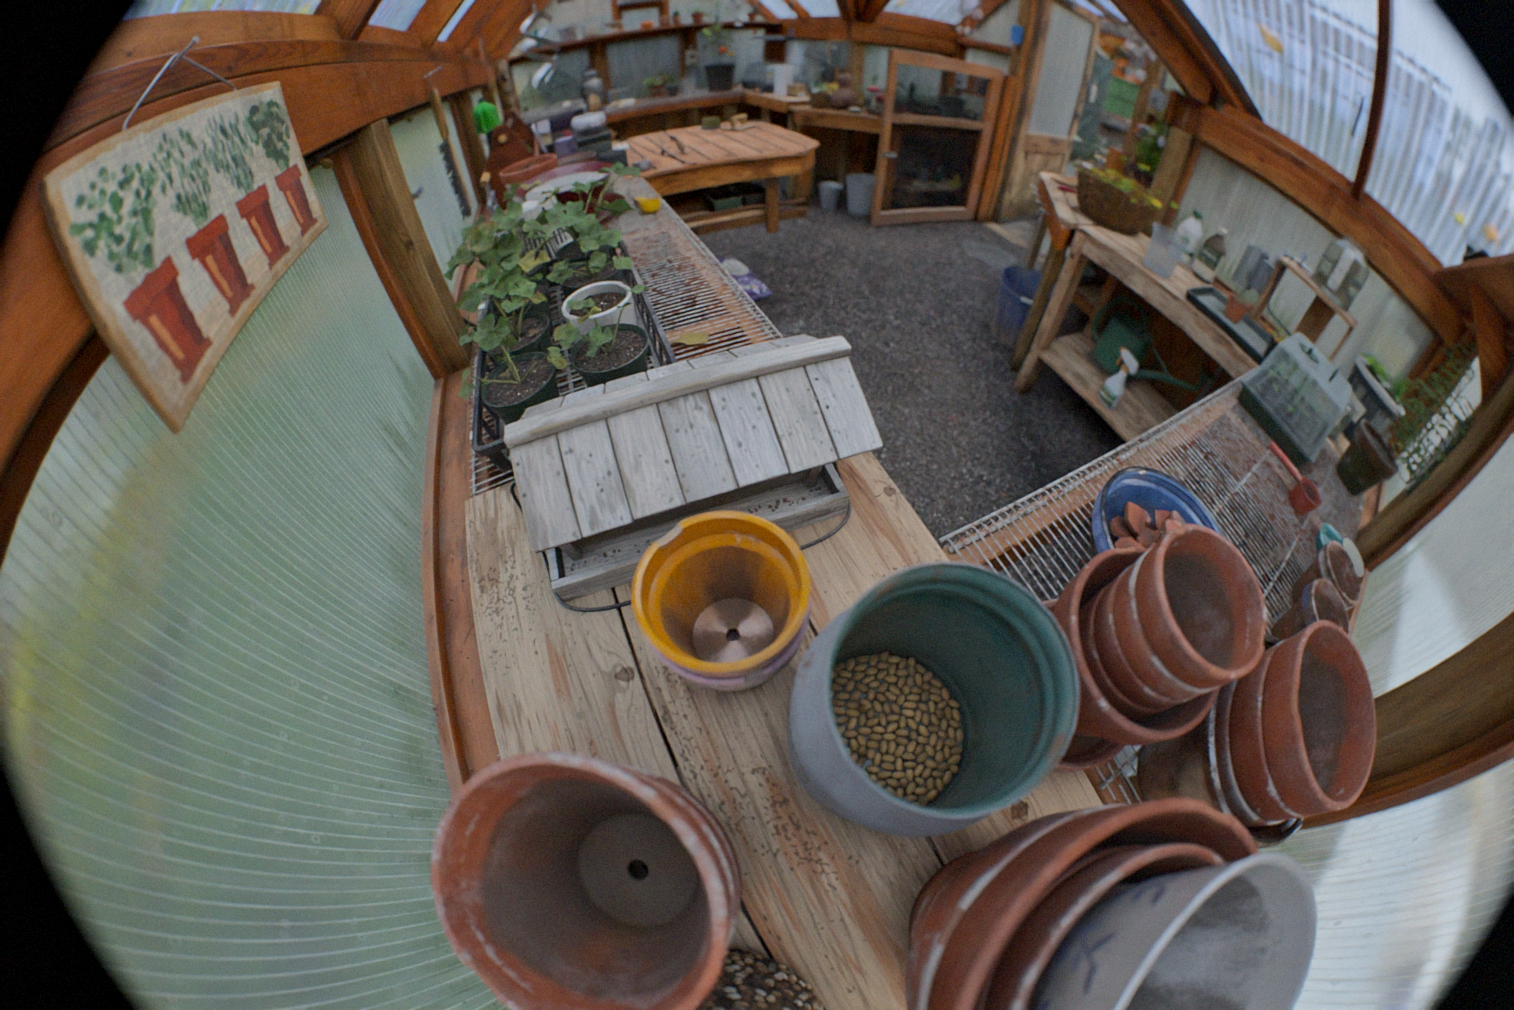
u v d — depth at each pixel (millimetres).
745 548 370
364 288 448
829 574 488
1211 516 427
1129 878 177
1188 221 1060
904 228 2803
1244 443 668
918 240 2687
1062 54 1899
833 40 2197
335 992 76
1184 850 138
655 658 433
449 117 939
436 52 578
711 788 366
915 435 1687
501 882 185
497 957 138
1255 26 342
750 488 488
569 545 445
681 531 346
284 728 175
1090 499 560
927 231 2796
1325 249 616
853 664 424
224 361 182
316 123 205
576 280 683
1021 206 2974
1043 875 146
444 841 159
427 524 513
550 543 356
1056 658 229
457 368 718
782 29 2557
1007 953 142
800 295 2231
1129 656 241
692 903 243
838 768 225
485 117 915
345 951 109
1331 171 494
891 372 1891
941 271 2443
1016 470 1607
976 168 2596
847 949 280
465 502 533
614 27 2129
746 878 320
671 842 276
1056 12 1577
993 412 1779
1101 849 181
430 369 660
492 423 614
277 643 200
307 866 129
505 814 201
